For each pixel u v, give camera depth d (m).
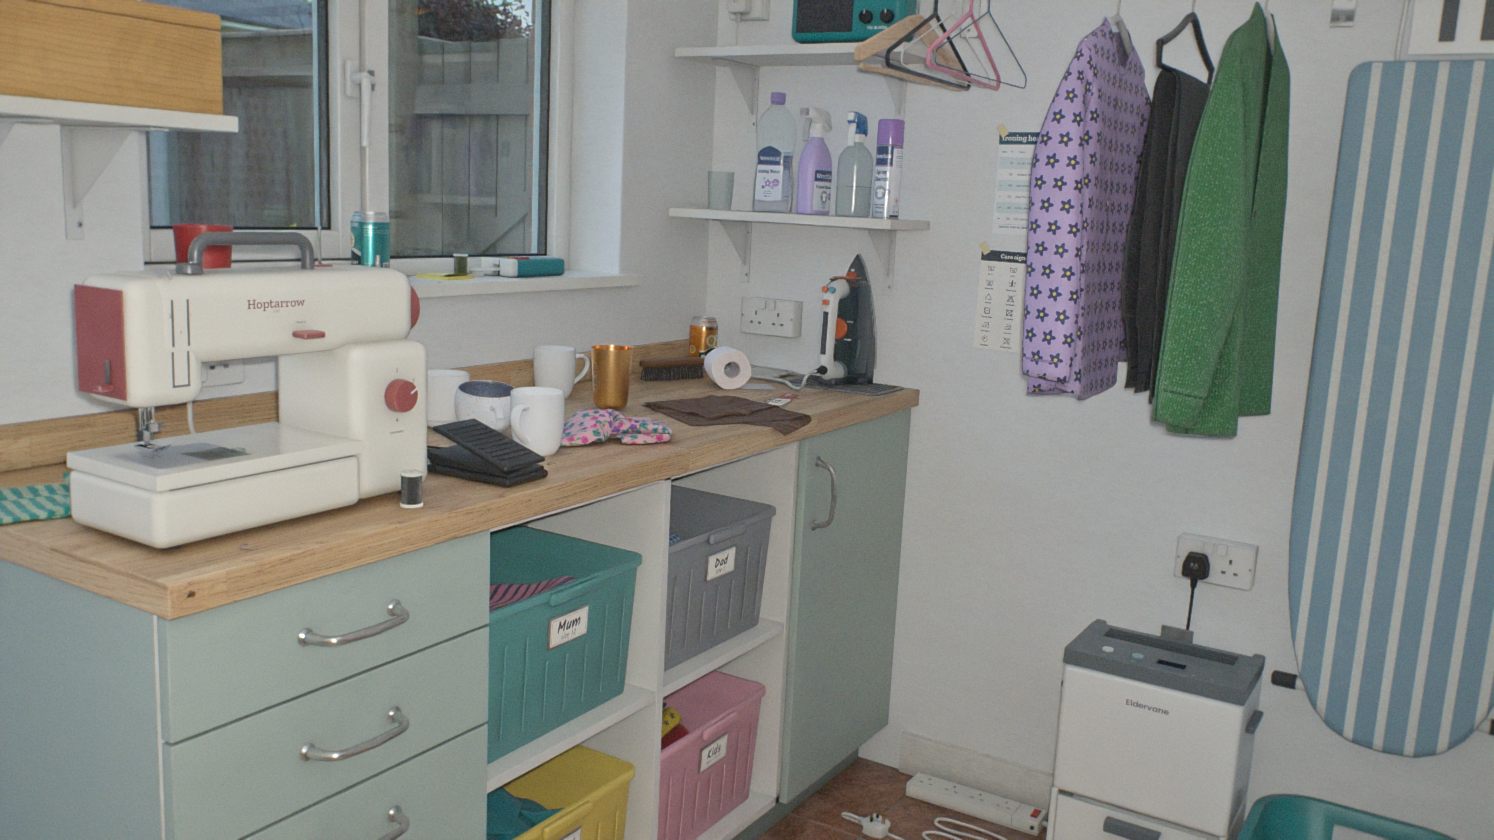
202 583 1.214
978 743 2.723
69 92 1.388
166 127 1.503
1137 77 2.141
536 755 1.766
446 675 1.551
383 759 1.477
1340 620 2.216
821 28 2.535
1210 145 1.759
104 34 1.414
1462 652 2.117
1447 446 2.087
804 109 2.586
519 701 1.761
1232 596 2.390
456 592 1.546
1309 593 2.238
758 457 2.354
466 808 1.618
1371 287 2.116
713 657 2.174
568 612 1.818
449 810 1.590
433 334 2.216
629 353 2.226
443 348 2.242
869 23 2.483
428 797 1.553
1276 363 2.295
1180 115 1.900
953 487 2.678
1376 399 2.135
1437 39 2.024
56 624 1.310
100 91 1.419
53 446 1.631
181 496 1.276
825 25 2.529
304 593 1.342
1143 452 2.448
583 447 1.908
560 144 2.647
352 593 1.400
